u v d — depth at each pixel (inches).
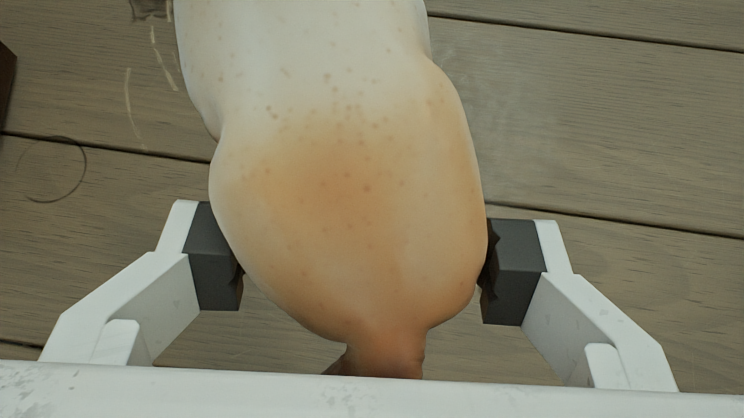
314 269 4.10
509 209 16.79
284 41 3.88
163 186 17.35
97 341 3.86
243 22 3.96
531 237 4.87
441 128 4.00
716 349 15.49
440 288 4.39
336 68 3.85
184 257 4.50
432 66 4.09
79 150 17.78
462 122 4.17
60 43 18.91
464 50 18.36
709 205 16.64
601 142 17.30
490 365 15.55
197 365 15.80
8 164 17.72
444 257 4.28
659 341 15.59
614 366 3.94
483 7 18.79
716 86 17.71
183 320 4.82
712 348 15.50
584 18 18.55
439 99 4.01
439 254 4.24
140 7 19.21
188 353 15.90
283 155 3.82
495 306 4.91
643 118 17.49
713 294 15.91
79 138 17.90
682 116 17.46
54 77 18.55
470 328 15.85
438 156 3.99
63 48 18.85
